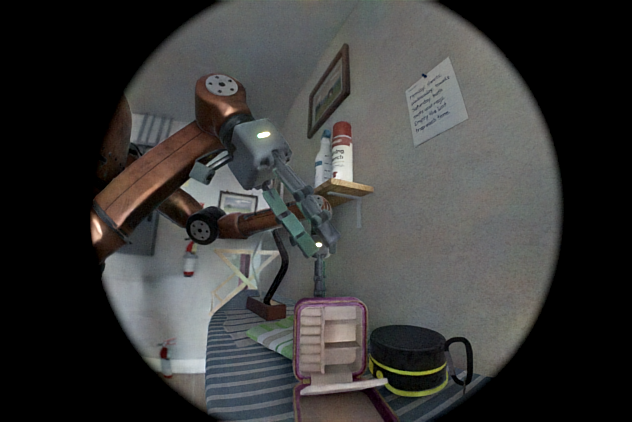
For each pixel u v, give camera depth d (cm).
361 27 79.3
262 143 26.5
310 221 26.7
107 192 22.6
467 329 33.6
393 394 24.7
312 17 94.1
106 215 21.0
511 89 30.3
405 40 55.5
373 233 59.9
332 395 23.7
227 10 85.9
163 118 167.8
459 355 33.7
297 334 25.6
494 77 33.1
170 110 162.2
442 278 39.8
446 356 25.2
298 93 150.2
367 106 69.9
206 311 165.2
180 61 114.6
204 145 31.9
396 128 56.3
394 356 25.7
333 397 23.2
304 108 133.1
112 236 21.6
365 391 24.1
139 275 145.5
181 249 164.8
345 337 28.8
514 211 29.8
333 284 76.1
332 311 29.3
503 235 30.9
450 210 40.1
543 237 25.4
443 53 43.7
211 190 184.7
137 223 26.2
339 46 96.6
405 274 48.1
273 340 38.8
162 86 133.8
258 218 58.6
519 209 29.1
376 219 59.5
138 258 147.4
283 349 35.7
